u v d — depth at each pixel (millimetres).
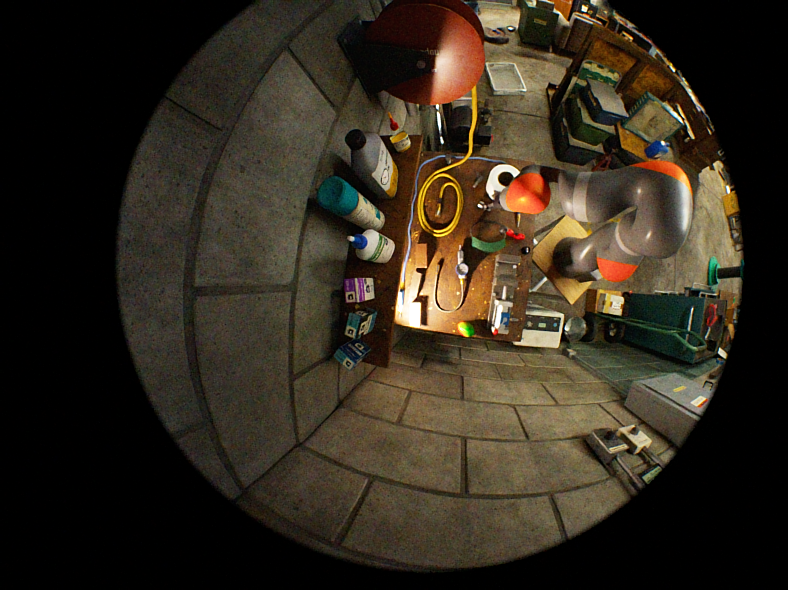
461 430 484
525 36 1791
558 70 1821
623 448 252
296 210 322
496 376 864
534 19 1435
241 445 171
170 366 100
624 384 669
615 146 1401
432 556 99
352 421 459
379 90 438
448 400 645
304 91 257
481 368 948
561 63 1823
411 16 228
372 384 682
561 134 1581
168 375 93
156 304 96
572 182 409
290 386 329
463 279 884
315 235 386
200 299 160
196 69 64
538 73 1857
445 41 286
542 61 1865
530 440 431
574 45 1530
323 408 435
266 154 231
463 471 332
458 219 917
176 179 109
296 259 345
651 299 1108
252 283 246
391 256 503
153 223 90
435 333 1502
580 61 1060
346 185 323
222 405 165
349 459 322
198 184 140
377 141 369
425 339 1327
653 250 272
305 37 196
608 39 625
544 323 1173
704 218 1314
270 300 284
